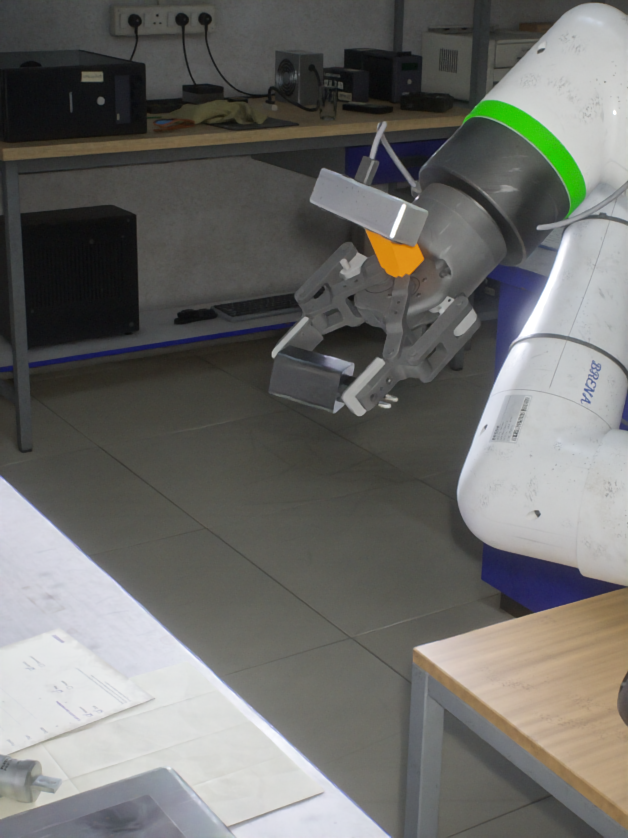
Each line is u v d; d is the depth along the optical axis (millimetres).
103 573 1297
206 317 4288
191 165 4348
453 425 3908
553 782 1212
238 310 4323
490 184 954
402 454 3692
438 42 4521
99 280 4010
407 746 2393
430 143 4060
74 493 3407
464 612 2857
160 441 3750
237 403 4051
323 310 999
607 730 1244
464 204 964
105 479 3494
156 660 1148
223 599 2895
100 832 676
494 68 4353
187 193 4369
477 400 4115
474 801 2247
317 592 2931
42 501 3357
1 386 3710
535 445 1239
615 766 1191
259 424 3889
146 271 4373
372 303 978
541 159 962
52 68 3417
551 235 2695
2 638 1178
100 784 981
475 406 4064
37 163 3438
